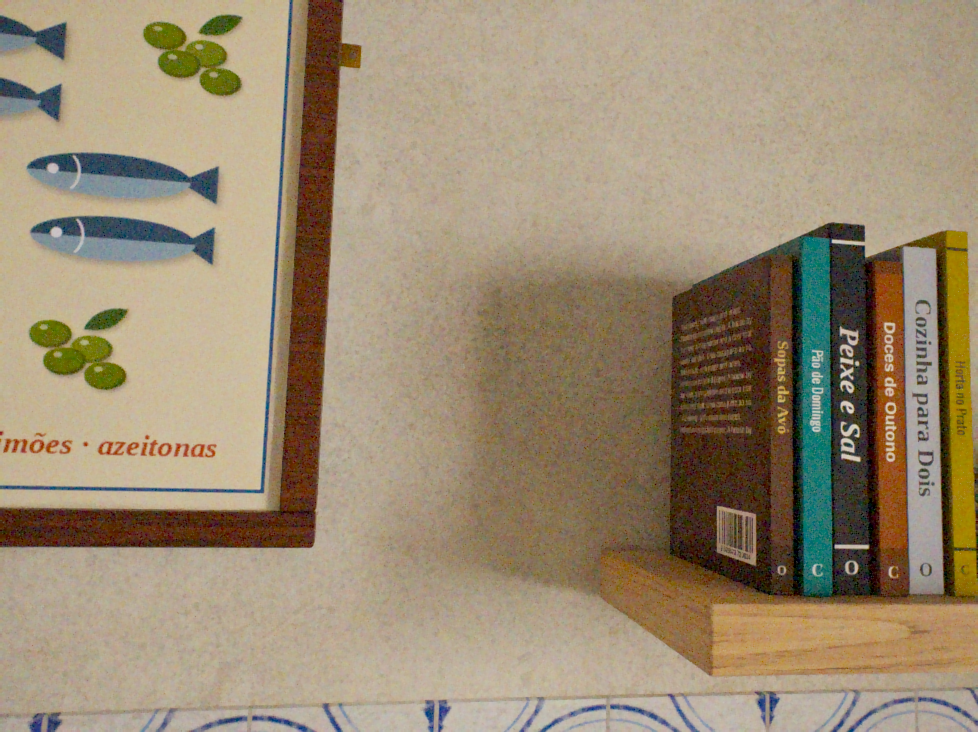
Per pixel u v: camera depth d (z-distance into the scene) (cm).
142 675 55.0
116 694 54.6
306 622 57.3
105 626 54.9
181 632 55.7
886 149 69.7
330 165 58.5
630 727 60.2
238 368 57.1
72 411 54.9
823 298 46.2
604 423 62.8
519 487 61.0
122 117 57.2
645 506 62.8
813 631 42.2
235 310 57.5
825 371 45.8
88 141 56.6
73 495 54.4
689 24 67.2
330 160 58.5
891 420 46.3
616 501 62.4
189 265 57.1
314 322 57.3
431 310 61.0
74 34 57.1
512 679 59.6
